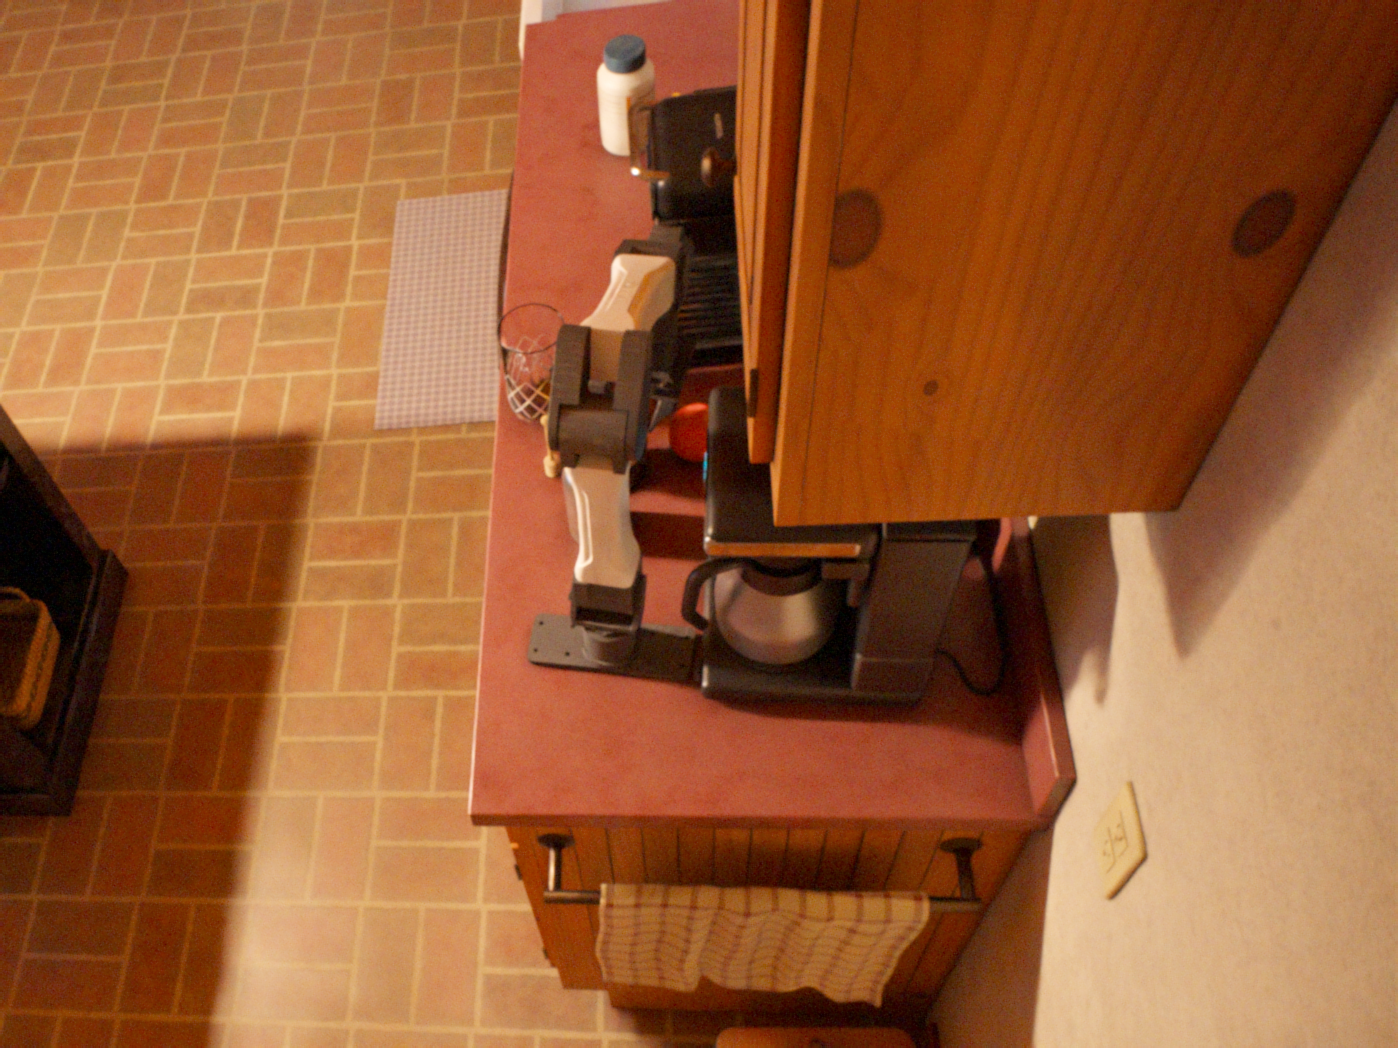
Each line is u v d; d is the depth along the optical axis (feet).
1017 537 4.710
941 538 3.855
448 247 10.880
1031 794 4.531
